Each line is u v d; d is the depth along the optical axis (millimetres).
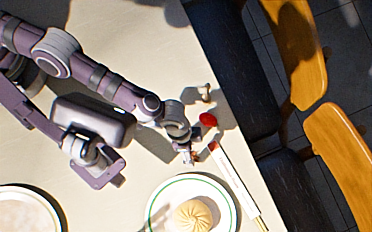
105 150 716
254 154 1810
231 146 1055
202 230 990
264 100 1359
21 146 978
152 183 1023
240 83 1345
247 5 1816
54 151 989
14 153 975
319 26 1865
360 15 1897
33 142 982
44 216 971
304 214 1372
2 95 857
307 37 1053
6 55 862
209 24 1333
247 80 1350
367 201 1142
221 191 1033
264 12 1198
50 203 986
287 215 1362
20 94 863
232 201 1054
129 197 1014
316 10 1864
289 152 1377
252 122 1351
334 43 1875
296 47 1116
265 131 1366
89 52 1005
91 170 698
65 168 993
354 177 1141
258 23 1822
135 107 759
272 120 1367
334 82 1872
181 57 1039
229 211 1036
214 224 1042
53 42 705
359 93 1890
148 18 1028
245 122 1347
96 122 592
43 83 979
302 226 1369
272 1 1139
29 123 864
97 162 646
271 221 1068
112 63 1013
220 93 1053
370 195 1118
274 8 1146
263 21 1826
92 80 736
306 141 1847
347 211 1872
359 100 1889
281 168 1364
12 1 980
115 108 634
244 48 1352
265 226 1066
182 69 1039
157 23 1032
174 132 845
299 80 1146
